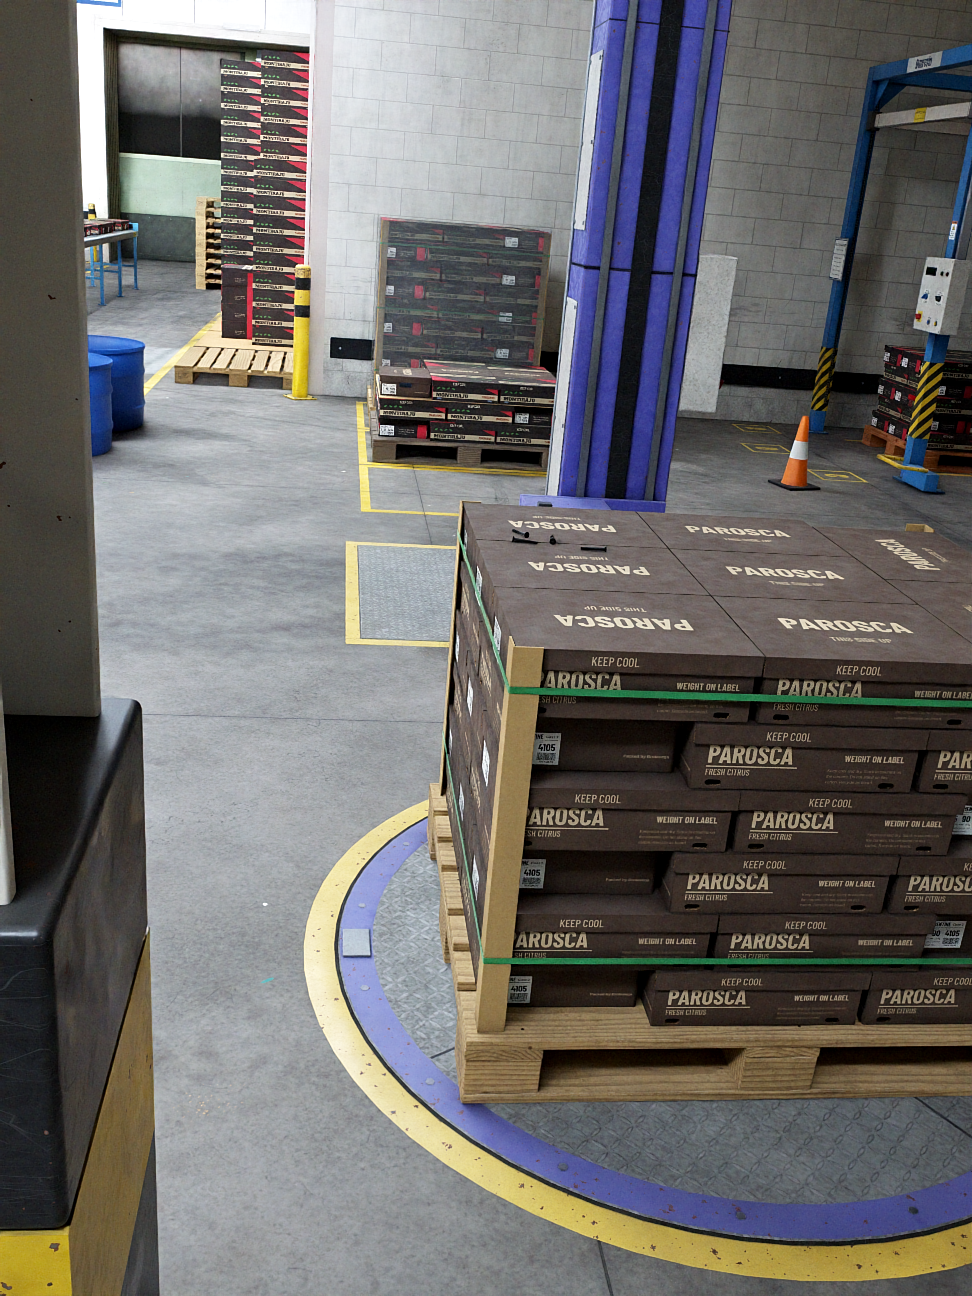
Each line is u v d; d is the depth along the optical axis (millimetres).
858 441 9428
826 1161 2111
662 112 3320
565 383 3658
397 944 2626
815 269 9550
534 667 1901
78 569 790
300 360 9138
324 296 9235
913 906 2195
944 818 2099
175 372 9470
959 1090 2289
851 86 9079
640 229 3428
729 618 2114
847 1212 2004
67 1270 671
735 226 9366
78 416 755
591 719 2015
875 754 2037
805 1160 2110
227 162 12415
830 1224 1977
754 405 9901
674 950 2144
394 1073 2240
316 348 9369
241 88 12177
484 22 8661
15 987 600
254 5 20115
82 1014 682
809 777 2040
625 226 3430
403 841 3045
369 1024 2365
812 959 2166
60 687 819
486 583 2284
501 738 1975
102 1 19854
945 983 2229
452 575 5221
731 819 2096
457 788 2724
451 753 2876
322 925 2677
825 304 9660
